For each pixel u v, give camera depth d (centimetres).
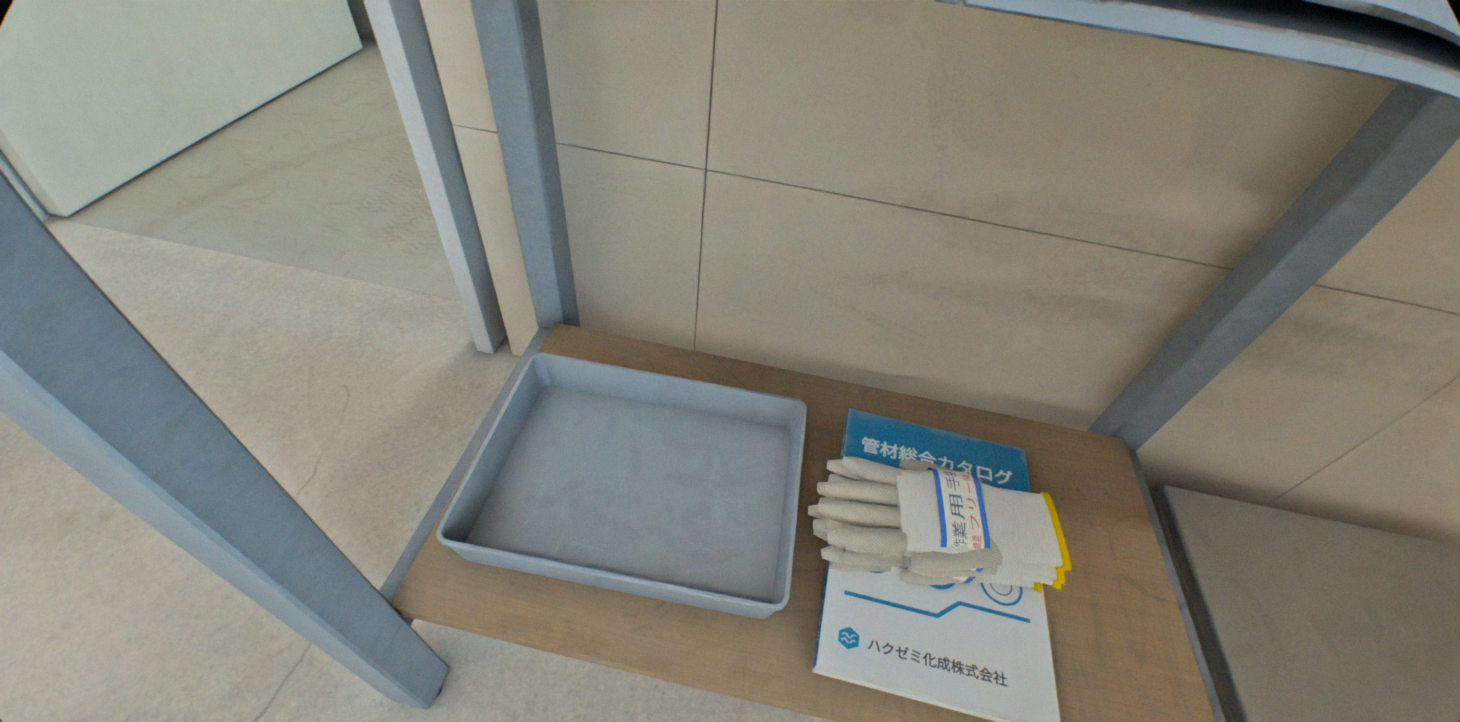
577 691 66.1
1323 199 51.0
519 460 64.0
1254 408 76.7
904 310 76.4
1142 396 70.2
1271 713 63.1
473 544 57.2
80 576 69.4
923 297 74.4
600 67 61.1
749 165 66.0
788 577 53.1
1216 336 61.2
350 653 48.0
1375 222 50.0
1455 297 60.7
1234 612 70.5
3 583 67.7
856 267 73.1
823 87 58.3
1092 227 63.3
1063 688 53.5
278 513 36.3
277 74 148.8
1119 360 75.4
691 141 65.2
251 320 99.0
